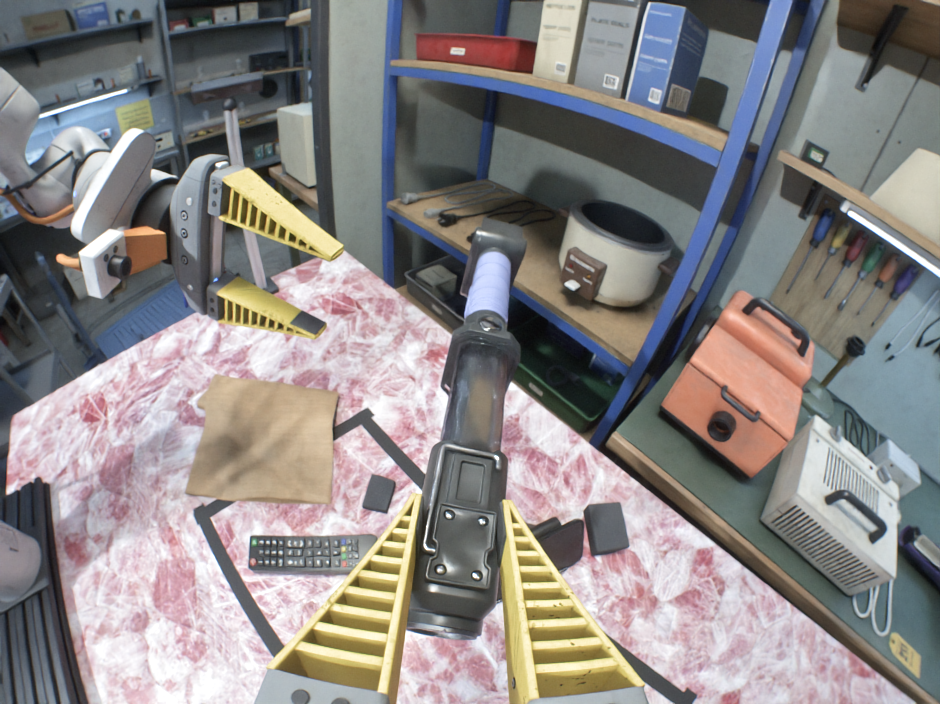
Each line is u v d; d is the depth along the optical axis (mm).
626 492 511
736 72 618
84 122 1502
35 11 919
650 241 877
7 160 154
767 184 703
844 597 374
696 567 423
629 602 392
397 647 84
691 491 537
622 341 786
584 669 75
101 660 237
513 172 1311
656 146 886
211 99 447
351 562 389
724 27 574
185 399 535
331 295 763
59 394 481
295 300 742
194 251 232
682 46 426
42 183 190
